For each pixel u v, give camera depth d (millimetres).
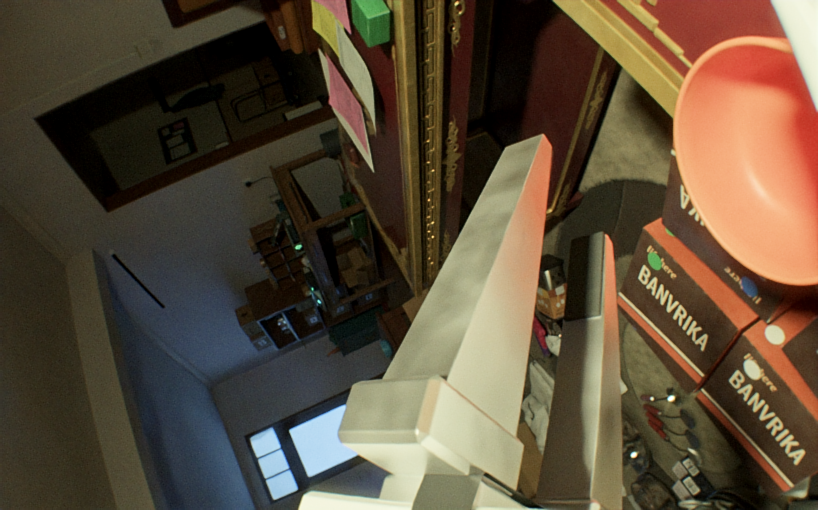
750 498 1198
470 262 116
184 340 6280
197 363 6880
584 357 151
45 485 2592
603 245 171
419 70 890
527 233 126
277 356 7811
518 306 114
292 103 6837
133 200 4191
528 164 139
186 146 6689
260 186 4818
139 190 4234
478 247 119
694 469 1575
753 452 631
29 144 3290
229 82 7087
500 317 107
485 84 1678
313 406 7475
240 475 6849
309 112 4576
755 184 285
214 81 6954
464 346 95
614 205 1507
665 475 1812
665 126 1173
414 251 1346
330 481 6958
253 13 3414
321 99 4830
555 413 145
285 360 7829
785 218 271
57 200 3788
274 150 4545
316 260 4766
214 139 6737
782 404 554
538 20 1272
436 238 1379
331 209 5593
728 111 278
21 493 2336
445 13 829
